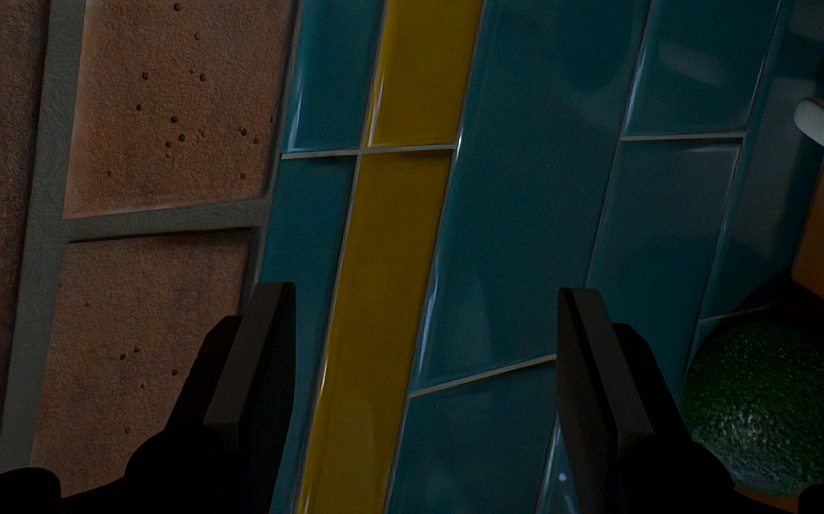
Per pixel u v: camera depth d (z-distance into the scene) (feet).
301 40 0.897
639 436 0.366
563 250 1.238
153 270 0.863
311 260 0.975
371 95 0.971
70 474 0.874
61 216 0.810
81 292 0.826
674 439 0.357
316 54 0.903
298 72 0.903
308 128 0.923
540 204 1.182
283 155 0.924
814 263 1.558
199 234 0.896
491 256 1.152
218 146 0.870
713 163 1.402
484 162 1.096
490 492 1.288
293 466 1.044
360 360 1.061
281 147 0.926
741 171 1.461
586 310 0.453
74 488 0.881
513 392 1.260
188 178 0.860
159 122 0.827
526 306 1.222
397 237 1.042
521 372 1.264
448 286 1.118
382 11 0.946
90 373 0.855
